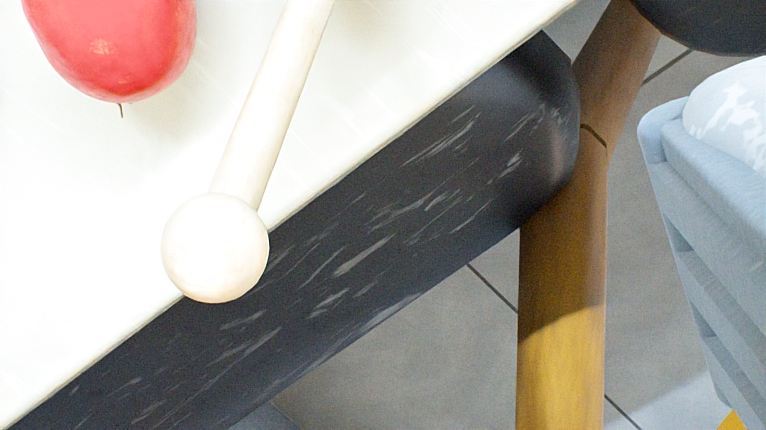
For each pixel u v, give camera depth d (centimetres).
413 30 26.2
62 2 23.1
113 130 28.5
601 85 71.1
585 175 65.1
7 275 31.1
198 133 28.2
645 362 125.1
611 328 123.5
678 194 6.1
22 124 28.7
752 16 56.3
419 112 27.3
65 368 32.4
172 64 24.9
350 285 66.5
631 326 123.1
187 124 28.2
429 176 62.3
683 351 123.8
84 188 29.4
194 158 28.6
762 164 5.5
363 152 28.0
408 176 62.5
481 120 60.7
